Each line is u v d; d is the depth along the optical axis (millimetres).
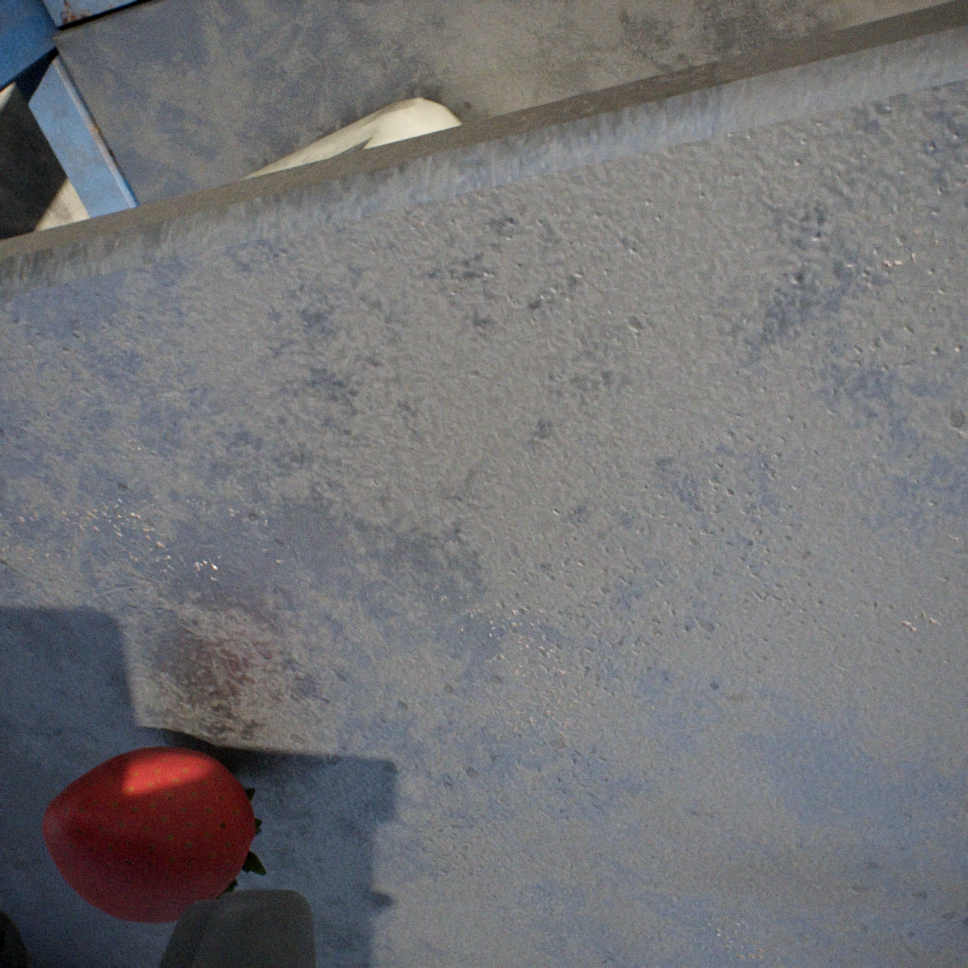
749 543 140
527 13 759
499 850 183
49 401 157
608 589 149
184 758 178
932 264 116
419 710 171
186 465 157
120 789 170
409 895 196
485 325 133
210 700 182
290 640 170
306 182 134
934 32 108
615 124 119
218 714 183
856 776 155
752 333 125
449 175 126
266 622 169
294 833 195
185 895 174
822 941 175
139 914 174
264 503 157
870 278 119
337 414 146
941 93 107
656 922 183
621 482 140
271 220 134
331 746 180
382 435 146
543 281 128
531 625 156
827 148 113
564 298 129
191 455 156
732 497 137
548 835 178
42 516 169
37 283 147
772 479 134
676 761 163
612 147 119
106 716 191
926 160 111
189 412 152
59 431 160
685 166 117
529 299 130
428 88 803
